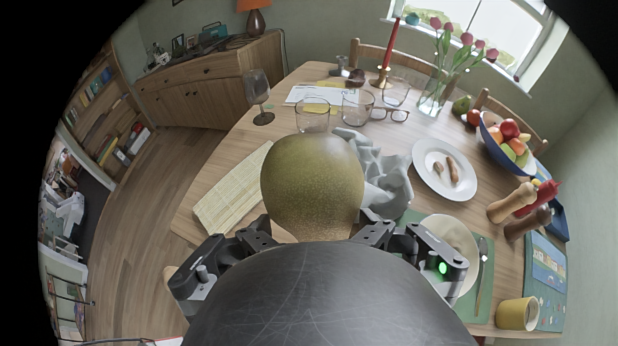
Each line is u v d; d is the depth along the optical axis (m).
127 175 1.065
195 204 0.350
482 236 0.396
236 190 0.362
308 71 0.561
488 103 0.557
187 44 0.601
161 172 1.158
